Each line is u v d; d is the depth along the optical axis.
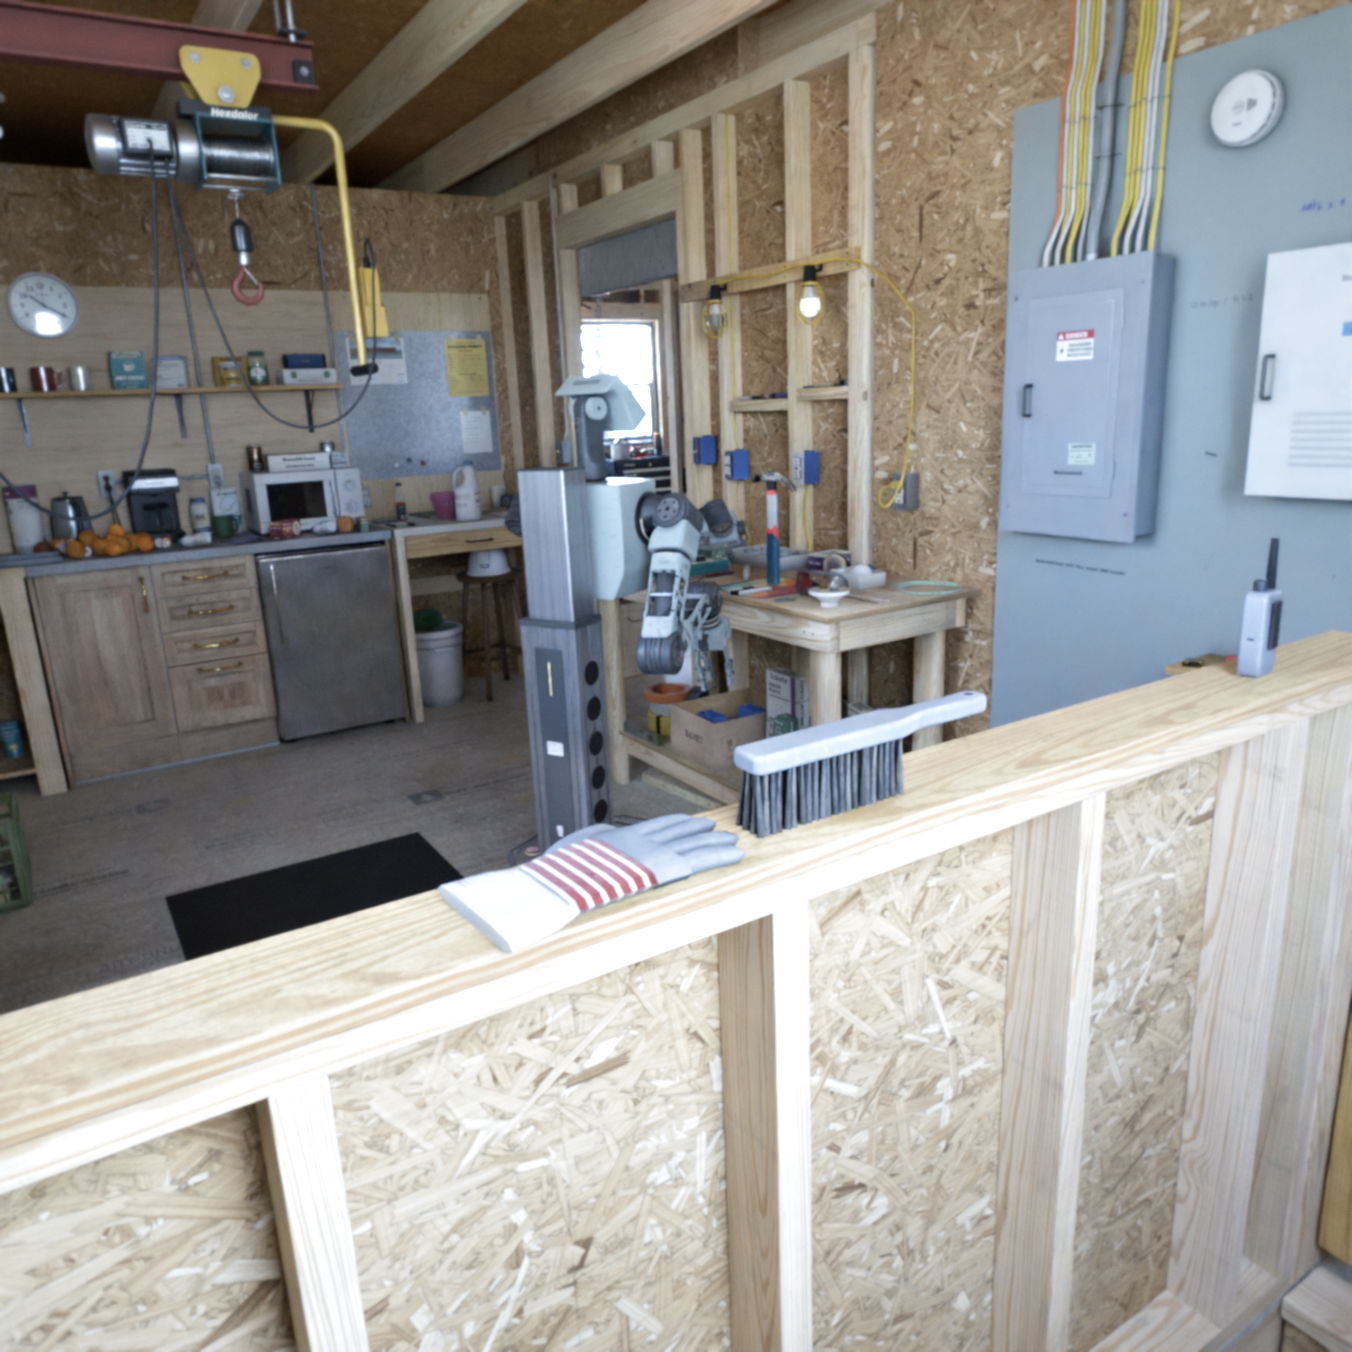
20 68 3.557
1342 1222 1.585
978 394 2.772
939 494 2.952
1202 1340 1.498
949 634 3.013
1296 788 1.307
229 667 4.295
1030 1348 1.275
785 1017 0.889
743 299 3.702
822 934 1.021
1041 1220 1.220
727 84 3.451
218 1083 0.632
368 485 5.069
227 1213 0.744
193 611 4.220
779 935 0.866
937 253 2.807
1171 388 2.292
